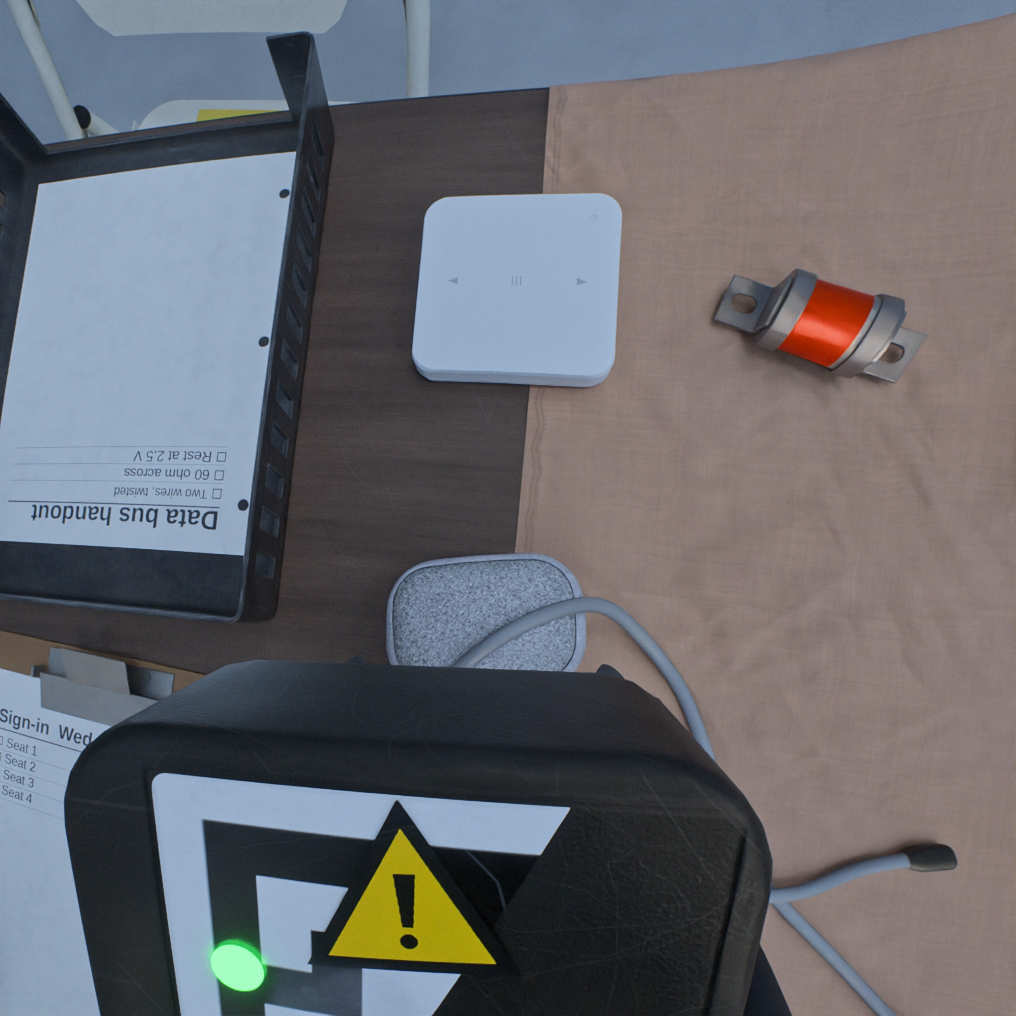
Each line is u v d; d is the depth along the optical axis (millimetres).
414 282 357
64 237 409
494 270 325
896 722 300
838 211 301
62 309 409
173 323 389
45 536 413
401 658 324
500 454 348
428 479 357
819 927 310
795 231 306
